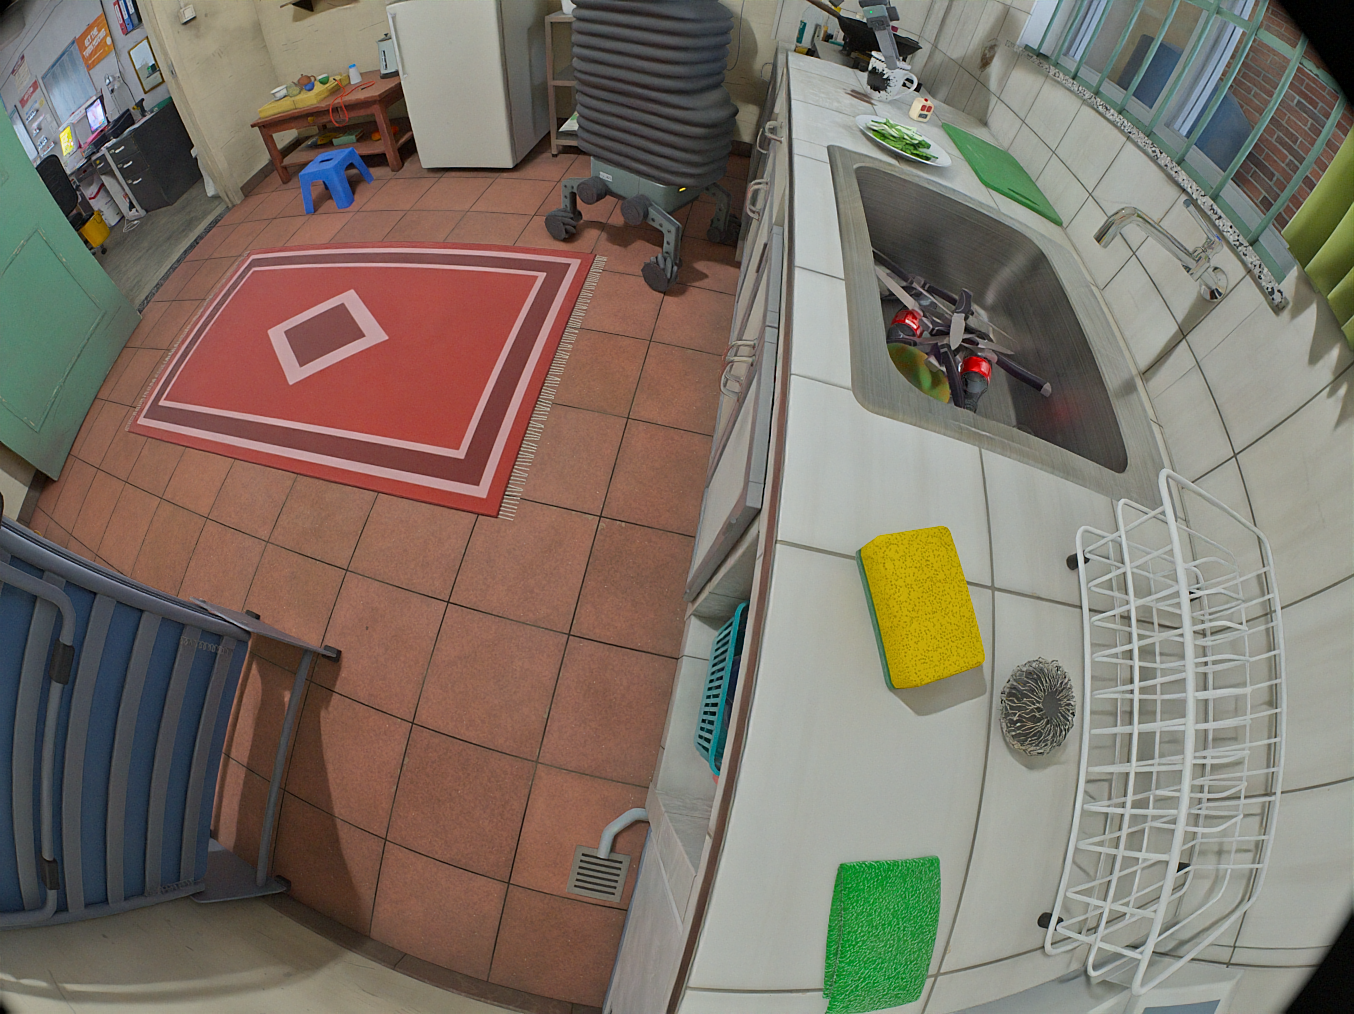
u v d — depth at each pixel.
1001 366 0.571
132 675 0.448
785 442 0.343
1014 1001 0.186
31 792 0.192
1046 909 0.201
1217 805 0.180
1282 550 0.199
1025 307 0.595
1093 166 0.488
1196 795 0.167
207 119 1.267
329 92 1.443
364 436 1.211
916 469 0.342
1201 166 0.278
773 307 0.662
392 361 1.319
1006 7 0.572
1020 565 0.315
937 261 0.669
